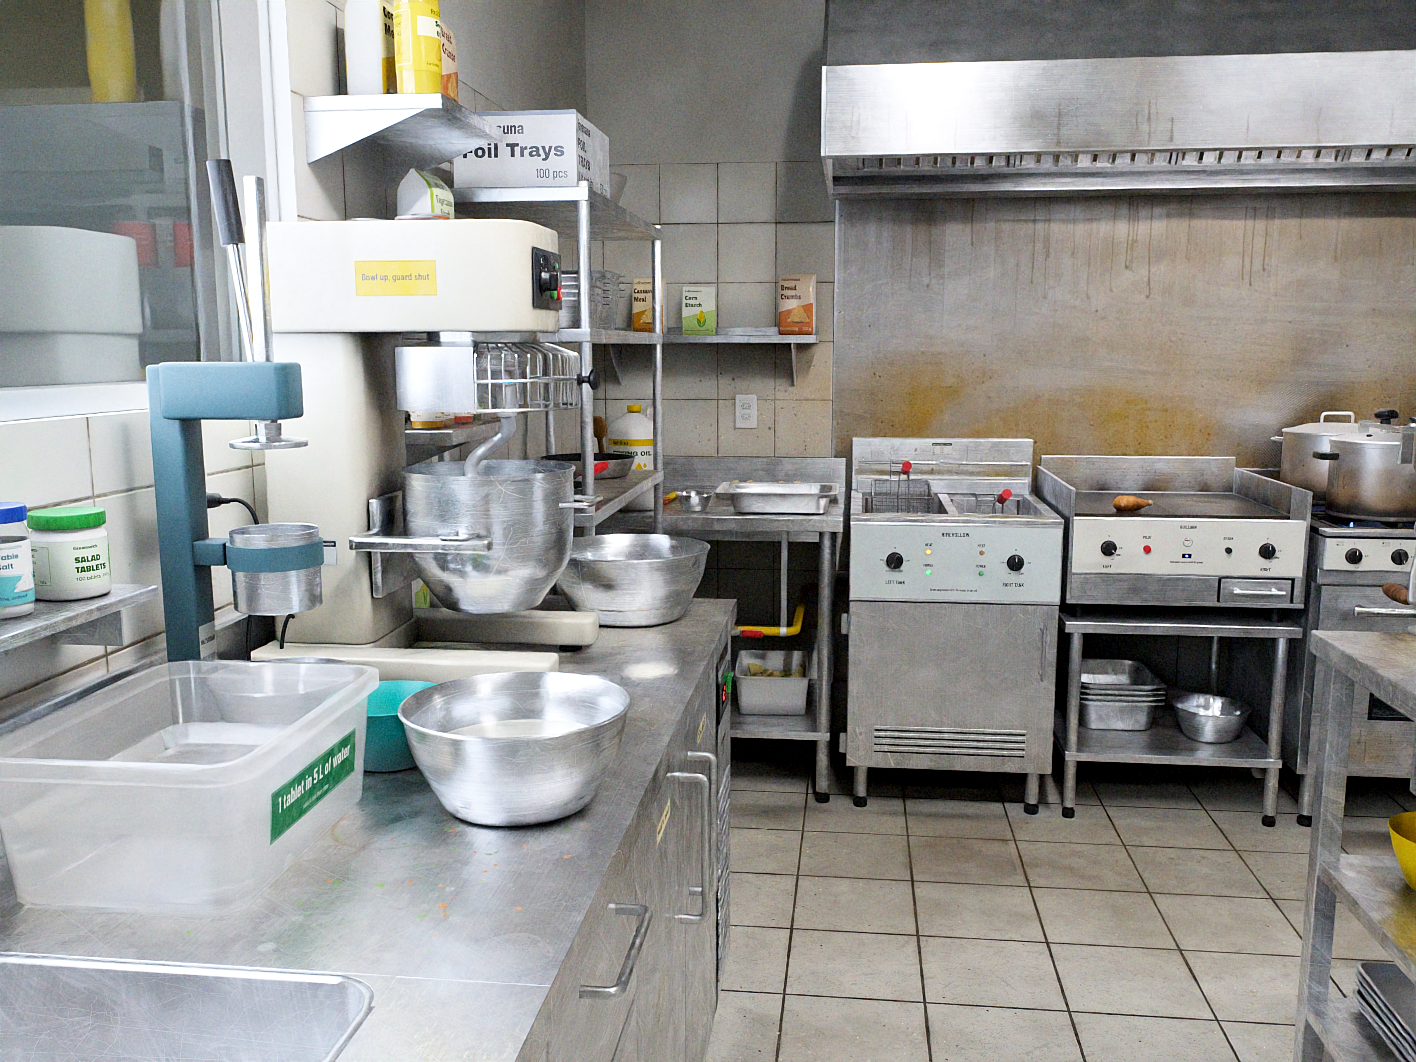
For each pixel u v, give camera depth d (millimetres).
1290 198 3915
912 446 4081
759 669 4052
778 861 3296
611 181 3009
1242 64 2977
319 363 1767
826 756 3691
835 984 2660
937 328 4110
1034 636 3485
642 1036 1476
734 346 4203
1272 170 3783
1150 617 3541
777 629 3578
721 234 4148
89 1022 1008
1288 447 3790
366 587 1823
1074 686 3528
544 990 960
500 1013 927
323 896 1125
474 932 1055
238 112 1971
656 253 3312
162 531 1530
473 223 1691
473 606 1813
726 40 4047
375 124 2031
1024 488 3987
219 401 1488
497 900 1116
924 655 3531
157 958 1011
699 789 1992
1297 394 4006
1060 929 2910
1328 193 3899
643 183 4153
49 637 1418
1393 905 2003
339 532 1804
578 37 3999
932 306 4100
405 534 1830
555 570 1839
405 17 2011
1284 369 3999
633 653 2014
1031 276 4047
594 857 1210
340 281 1726
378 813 1325
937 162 3873
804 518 3462
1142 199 3968
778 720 3800
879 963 2750
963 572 3470
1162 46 3021
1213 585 3420
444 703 1417
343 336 1758
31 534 1319
